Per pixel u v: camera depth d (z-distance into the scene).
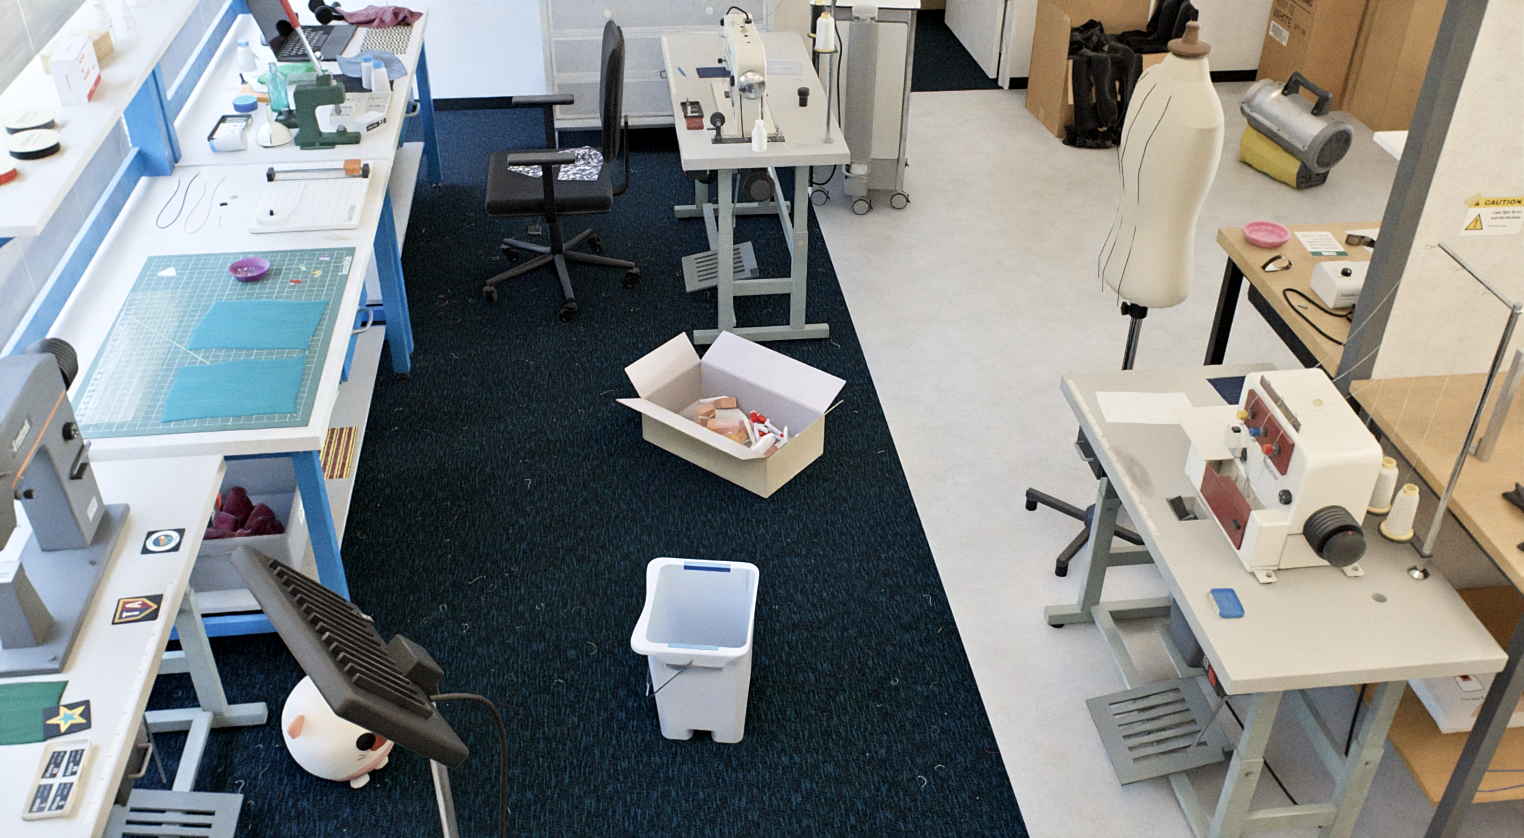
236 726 3.385
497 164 5.040
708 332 4.882
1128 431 3.170
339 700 1.437
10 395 2.469
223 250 3.799
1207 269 5.434
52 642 2.520
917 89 6.999
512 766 3.293
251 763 3.289
